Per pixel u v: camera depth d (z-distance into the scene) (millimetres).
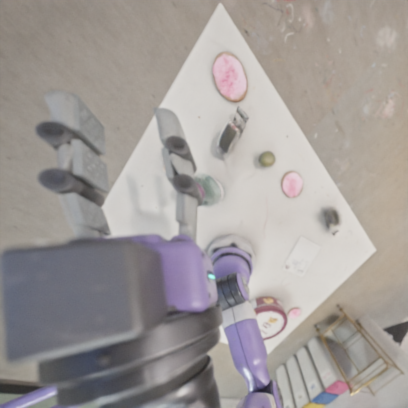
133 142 792
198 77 302
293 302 686
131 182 345
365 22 835
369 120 1069
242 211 442
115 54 657
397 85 1019
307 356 2059
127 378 55
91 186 88
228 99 323
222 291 286
